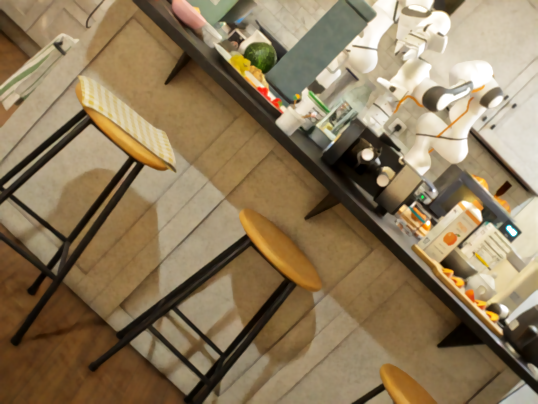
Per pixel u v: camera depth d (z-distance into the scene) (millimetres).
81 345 2635
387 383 2345
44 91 2758
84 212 2834
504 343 2571
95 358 2639
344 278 2817
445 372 2867
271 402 2910
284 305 2854
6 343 2311
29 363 2324
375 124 3094
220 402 2920
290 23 5071
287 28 5078
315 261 2821
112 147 2789
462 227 2710
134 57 2732
